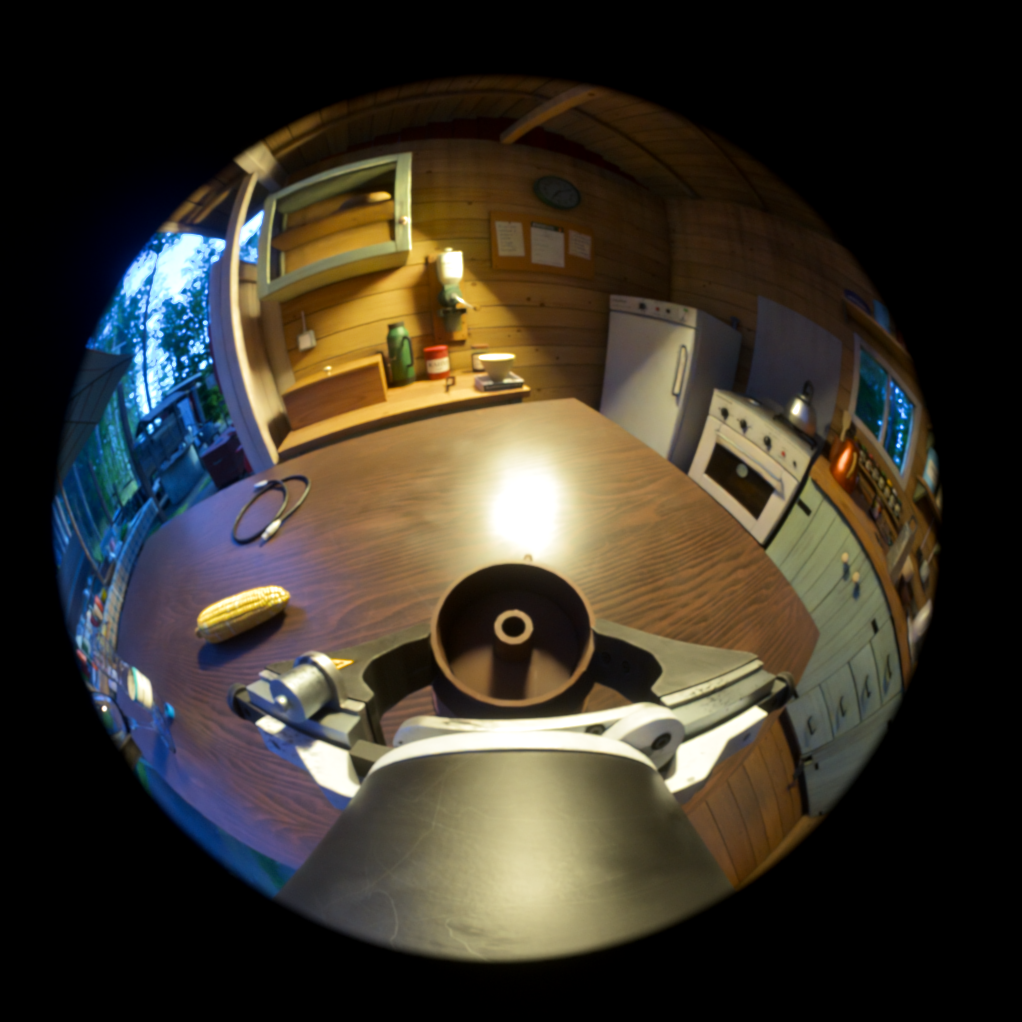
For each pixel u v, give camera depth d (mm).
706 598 249
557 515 363
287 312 627
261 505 415
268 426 754
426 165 313
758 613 217
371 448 536
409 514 375
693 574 276
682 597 256
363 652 87
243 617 206
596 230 737
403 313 855
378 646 95
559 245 783
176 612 206
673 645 79
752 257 341
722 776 93
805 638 161
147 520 729
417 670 105
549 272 882
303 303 639
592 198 570
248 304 443
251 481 494
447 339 981
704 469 961
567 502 382
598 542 325
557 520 356
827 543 368
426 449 513
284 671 58
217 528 370
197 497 2077
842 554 294
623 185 457
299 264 495
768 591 235
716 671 52
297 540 342
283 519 368
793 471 533
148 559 278
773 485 632
